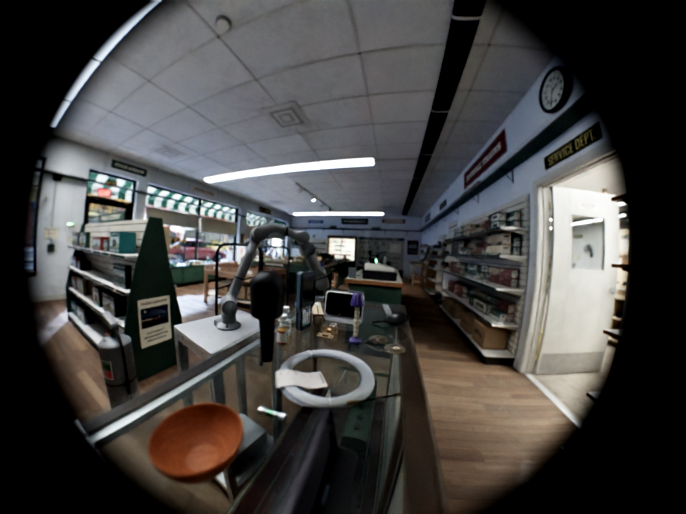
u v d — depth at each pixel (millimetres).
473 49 1297
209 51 1475
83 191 2857
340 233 10892
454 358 2109
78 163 2682
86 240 1715
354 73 1822
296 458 208
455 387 1579
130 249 1479
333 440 244
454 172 4073
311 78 1922
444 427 1139
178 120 2549
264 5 1097
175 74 1686
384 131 2888
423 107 2230
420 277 7624
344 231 10826
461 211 4074
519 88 1559
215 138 3181
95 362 1350
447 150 3202
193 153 3708
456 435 1054
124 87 1689
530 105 1565
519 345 1780
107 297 1478
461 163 3601
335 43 1470
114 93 1736
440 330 3006
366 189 5954
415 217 9719
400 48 1451
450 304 3509
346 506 159
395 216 10019
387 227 10141
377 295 2216
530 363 1615
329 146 3495
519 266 1946
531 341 1633
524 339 1694
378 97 2161
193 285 5237
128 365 943
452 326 3172
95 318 1991
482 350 2034
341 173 4797
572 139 1107
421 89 1933
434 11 1052
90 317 1820
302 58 1651
